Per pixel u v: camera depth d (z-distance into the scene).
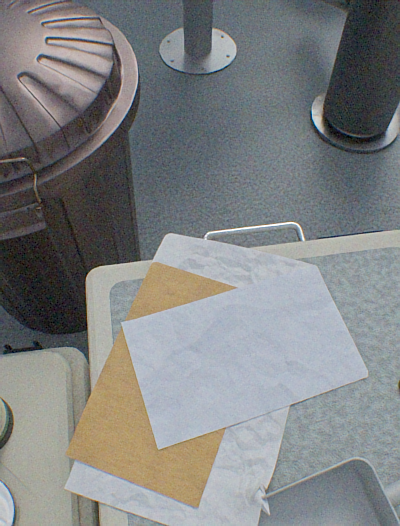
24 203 0.778
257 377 0.650
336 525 0.562
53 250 0.969
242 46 1.944
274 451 0.600
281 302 0.702
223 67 1.867
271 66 1.884
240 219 1.531
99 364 0.662
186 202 1.562
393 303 0.706
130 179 1.078
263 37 1.974
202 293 0.710
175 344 0.672
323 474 0.586
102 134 0.809
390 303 0.706
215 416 0.624
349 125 1.621
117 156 0.948
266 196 1.575
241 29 2.000
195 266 0.733
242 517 0.551
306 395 0.639
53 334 1.346
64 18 0.857
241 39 1.966
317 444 0.610
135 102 0.864
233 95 1.801
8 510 0.653
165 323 0.686
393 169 1.635
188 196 1.574
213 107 1.770
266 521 0.565
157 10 2.065
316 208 1.553
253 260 0.738
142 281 0.722
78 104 0.774
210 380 0.647
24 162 0.758
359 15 1.331
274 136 1.702
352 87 1.506
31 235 0.903
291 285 0.716
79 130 0.790
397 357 0.666
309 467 0.597
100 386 0.644
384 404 0.634
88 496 0.583
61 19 0.854
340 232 1.510
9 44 0.792
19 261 0.979
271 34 1.985
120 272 0.730
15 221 0.798
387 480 0.588
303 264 0.735
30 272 1.024
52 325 1.274
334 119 1.648
